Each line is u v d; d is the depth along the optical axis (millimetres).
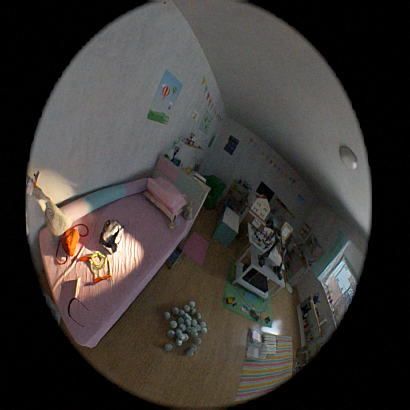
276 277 1505
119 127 862
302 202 3433
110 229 814
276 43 313
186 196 1690
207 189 1584
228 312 1320
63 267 324
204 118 2412
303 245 2920
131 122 964
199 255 1982
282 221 3980
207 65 1288
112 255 716
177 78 1081
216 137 4068
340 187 1003
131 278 691
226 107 3009
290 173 3436
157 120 1295
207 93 1867
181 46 724
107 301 452
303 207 3451
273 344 827
